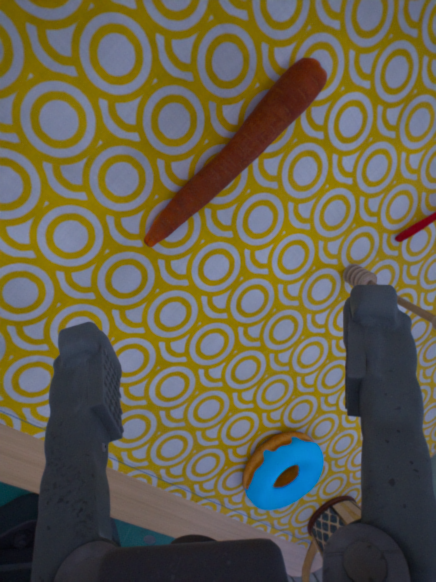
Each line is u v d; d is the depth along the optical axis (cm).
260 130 30.1
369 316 15.2
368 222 40.9
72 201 29.5
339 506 58.3
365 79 34.4
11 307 30.9
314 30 31.1
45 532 11.9
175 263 34.6
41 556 11.4
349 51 32.9
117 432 15.9
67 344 16.6
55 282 31.4
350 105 34.8
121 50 26.9
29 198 28.4
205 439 44.6
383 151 38.1
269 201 35.7
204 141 31.4
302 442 46.9
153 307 35.6
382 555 9.7
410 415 12.6
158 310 35.9
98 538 11.9
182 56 28.4
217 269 36.5
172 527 48.7
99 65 26.8
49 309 32.1
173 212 31.0
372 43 33.3
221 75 29.9
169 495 46.2
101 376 15.9
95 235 31.1
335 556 9.9
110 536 12.9
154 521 47.0
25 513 57.6
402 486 11.0
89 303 33.2
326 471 56.1
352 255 41.9
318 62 29.8
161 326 36.7
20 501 59.2
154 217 32.3
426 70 36.3
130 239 32.3
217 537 52.9
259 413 46.2
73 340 16.6
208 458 46.0
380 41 33.5
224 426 44.9
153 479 44.1
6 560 55.4
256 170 34.0
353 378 13.8
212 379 41.5
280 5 29.5
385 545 9.9
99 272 32.4
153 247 33.3
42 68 25.7
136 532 72.8
